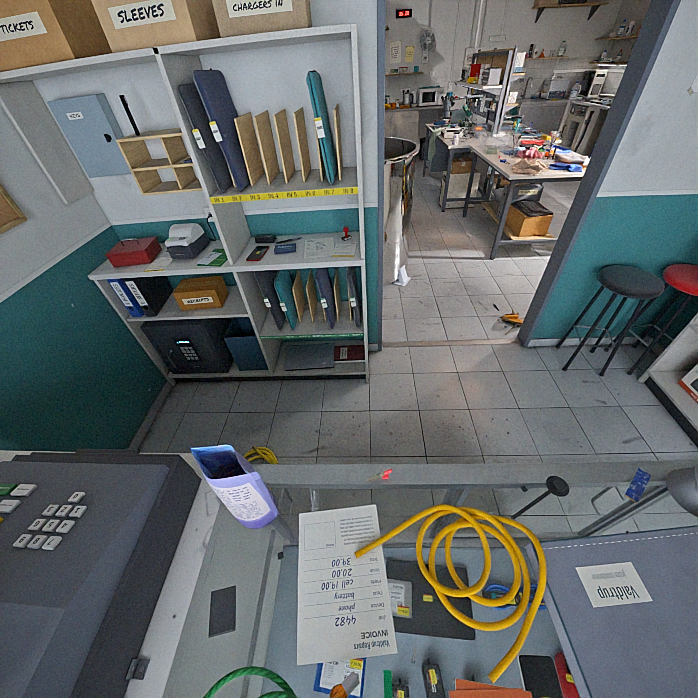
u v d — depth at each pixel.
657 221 1.520
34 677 0.302
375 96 1.220
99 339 1.543
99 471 0.522
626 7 4.644
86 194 1.455
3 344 1.113
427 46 5.085
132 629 0.428
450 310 2.517
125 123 1.302
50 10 0.868
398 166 2.148
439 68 5.434
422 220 3.909
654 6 1.046
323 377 2.049
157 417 1.928
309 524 0.558
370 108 1.249
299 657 0.428
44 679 0.312
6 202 1.118
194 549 0.540
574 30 4.986
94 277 1.481
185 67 1.052
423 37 5.038
